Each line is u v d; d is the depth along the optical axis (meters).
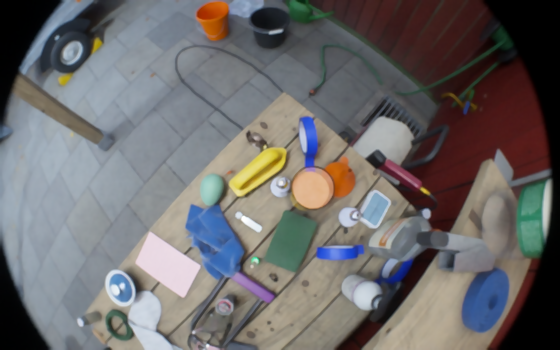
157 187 1.521
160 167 1.547
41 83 1.744
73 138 1.594
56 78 1.741
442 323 0.199
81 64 1.732
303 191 0.519
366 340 0.505
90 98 1.667
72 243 1.428
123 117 1.622
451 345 0.192
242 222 0.619
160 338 0.530
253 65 1.688
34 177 1.526
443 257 0.213
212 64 1.703
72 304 1.326
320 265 0.599
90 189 1.514
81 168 1.544
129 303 0.514
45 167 1.545
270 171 0.607
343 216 0.597
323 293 0.585
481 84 0.936
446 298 0.205
